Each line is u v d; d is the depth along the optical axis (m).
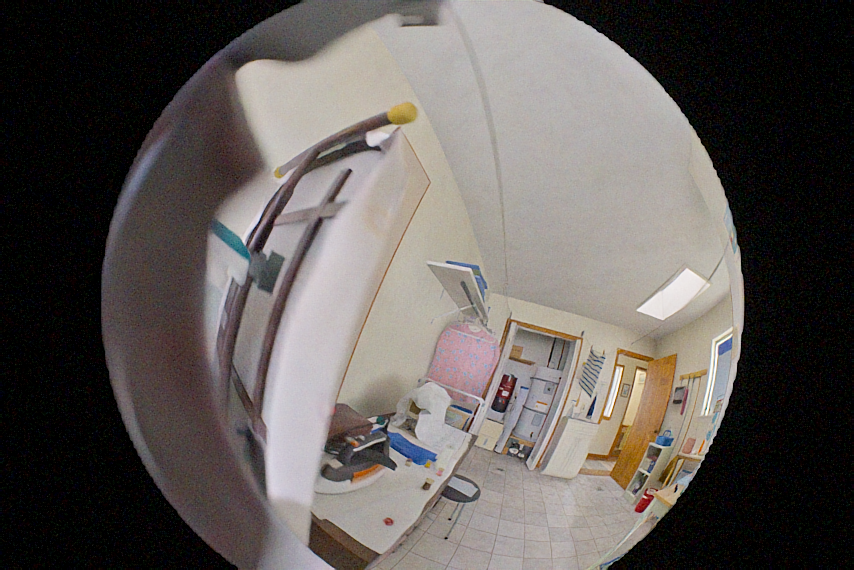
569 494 1.234
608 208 0.935
